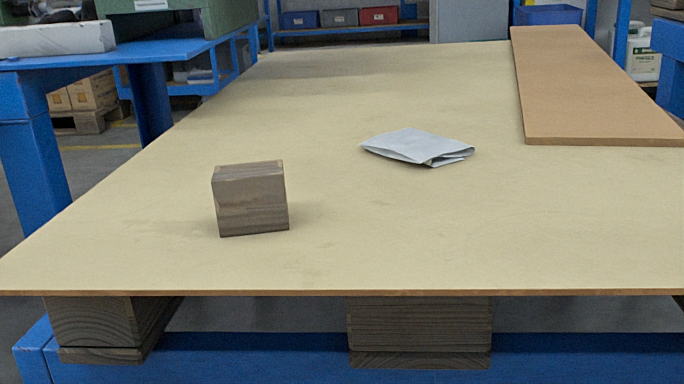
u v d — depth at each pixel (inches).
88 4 42.14
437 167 28.14
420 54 58.51
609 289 17.50
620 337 24.43
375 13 241.15
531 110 34.75
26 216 41.13
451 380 24.79
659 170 25.91
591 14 132.54
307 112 39.75
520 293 17.87
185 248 21.89
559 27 66.79
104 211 25.80
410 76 48.69
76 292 19.59
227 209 22.06
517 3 140.15
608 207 22.73
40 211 40.85
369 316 22.50
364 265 19.81
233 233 22.47
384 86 45.76
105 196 27.51
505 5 140.23
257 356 25.29
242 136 35.37
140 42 42.39
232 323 62.94
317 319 62.58
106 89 144.75
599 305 61.40
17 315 67.20
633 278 17.91
